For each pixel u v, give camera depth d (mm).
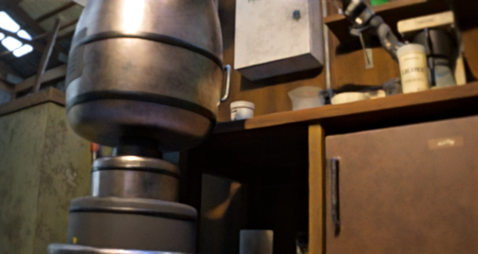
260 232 1630
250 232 1634
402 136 1148
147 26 1011
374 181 1158
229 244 1967
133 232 919
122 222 921
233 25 2282
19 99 1501
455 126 1076
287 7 1945
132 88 973
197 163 1583
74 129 1086
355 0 1422
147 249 919
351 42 1904
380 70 1801
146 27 1009
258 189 1918
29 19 8973
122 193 982
